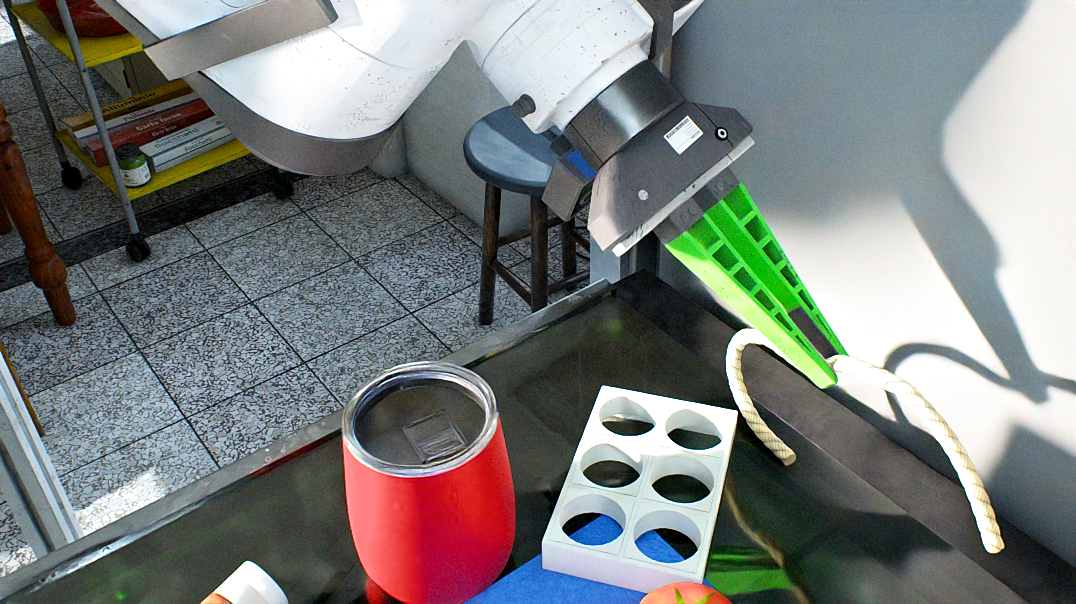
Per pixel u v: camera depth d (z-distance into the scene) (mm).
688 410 650
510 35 540
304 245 2392
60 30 2216
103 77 3122
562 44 533
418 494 498
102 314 2210
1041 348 576
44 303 2246
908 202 612
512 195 2350
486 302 2103
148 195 2583
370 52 487
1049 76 510
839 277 683
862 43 594
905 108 587
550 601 560
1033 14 504
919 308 637
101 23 2176
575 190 612
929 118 577
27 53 2394
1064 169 523
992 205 566
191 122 2501
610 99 545
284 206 2525
